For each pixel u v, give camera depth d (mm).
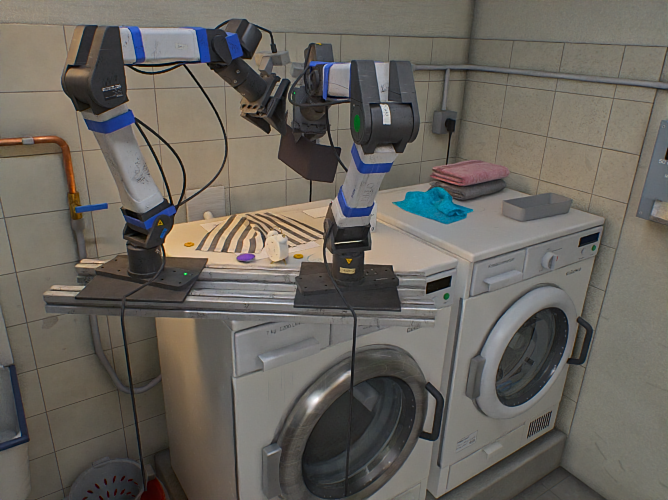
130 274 1016
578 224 1574
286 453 1131
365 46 1737
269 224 1462
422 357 1356
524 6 1784
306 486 1205
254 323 1011
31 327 1439
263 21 1523
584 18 1623
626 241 1645
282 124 1181
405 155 1997
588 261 1681
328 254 1297
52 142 1294
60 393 1547
